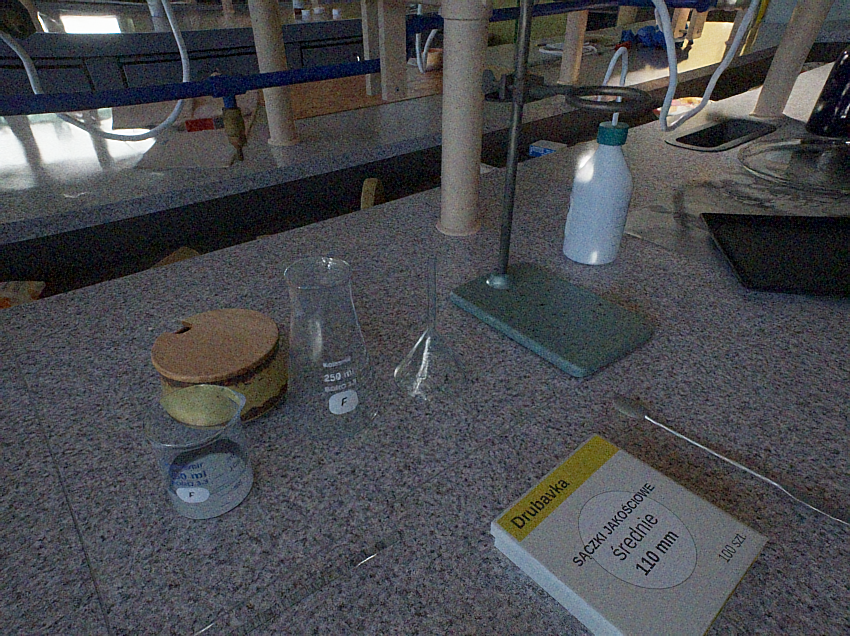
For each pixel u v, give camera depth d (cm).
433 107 148.8
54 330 63.4
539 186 100.1
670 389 54.3
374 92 101.6
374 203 109.6
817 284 68.7
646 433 49.5
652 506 40.1
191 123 86.6
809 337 61.4
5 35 92.7
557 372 56.5
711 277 72.3
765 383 55.1
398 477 45.5
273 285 71.5
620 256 77.4
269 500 43.8
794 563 39.7
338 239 82.7
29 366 58.1
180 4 362.3
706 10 113.9
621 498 40.7
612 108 46.5
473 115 75.0
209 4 368.2
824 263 73.0
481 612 36.5
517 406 52.3
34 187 99.4
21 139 121.7
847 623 36.9
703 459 47.1
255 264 76.2
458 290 67.0
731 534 38.4
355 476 45.6
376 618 36.2
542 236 83.0
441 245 80.9
